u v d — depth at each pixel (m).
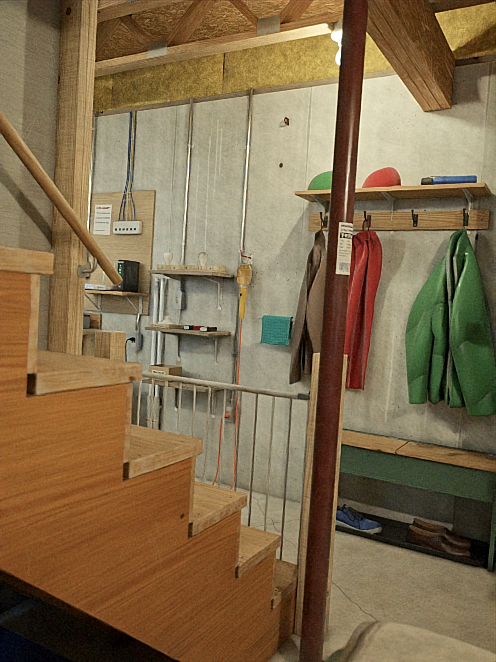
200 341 3.541
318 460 1.674
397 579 2.379
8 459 0.886
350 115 1.613
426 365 2.728
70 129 2.082
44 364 1.039
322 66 3.166
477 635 1.999
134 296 3.769
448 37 2.835
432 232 2.849
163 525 1.250
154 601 1.243
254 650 1.691
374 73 2.990
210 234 3.491
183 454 1.294
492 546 2.496
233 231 3.411
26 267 0.887
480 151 2.733
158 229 3.685
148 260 3.707
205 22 3.317
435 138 2.834
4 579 1.408
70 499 1.005
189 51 2.886
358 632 0.779
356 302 2.943
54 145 2.118
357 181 3.033
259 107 3.311
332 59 3.136
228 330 3.441
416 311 2.826
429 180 2.683
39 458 0.938
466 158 2.765
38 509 0.945
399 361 2.941
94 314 3.945
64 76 2.092
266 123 3.291
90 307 3.964
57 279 2.129
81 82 2.071
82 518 1.035
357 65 1.607
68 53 2.080
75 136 2.071
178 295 3.560
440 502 2.853
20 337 0.887
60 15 2.095
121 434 1.108
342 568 2.449
